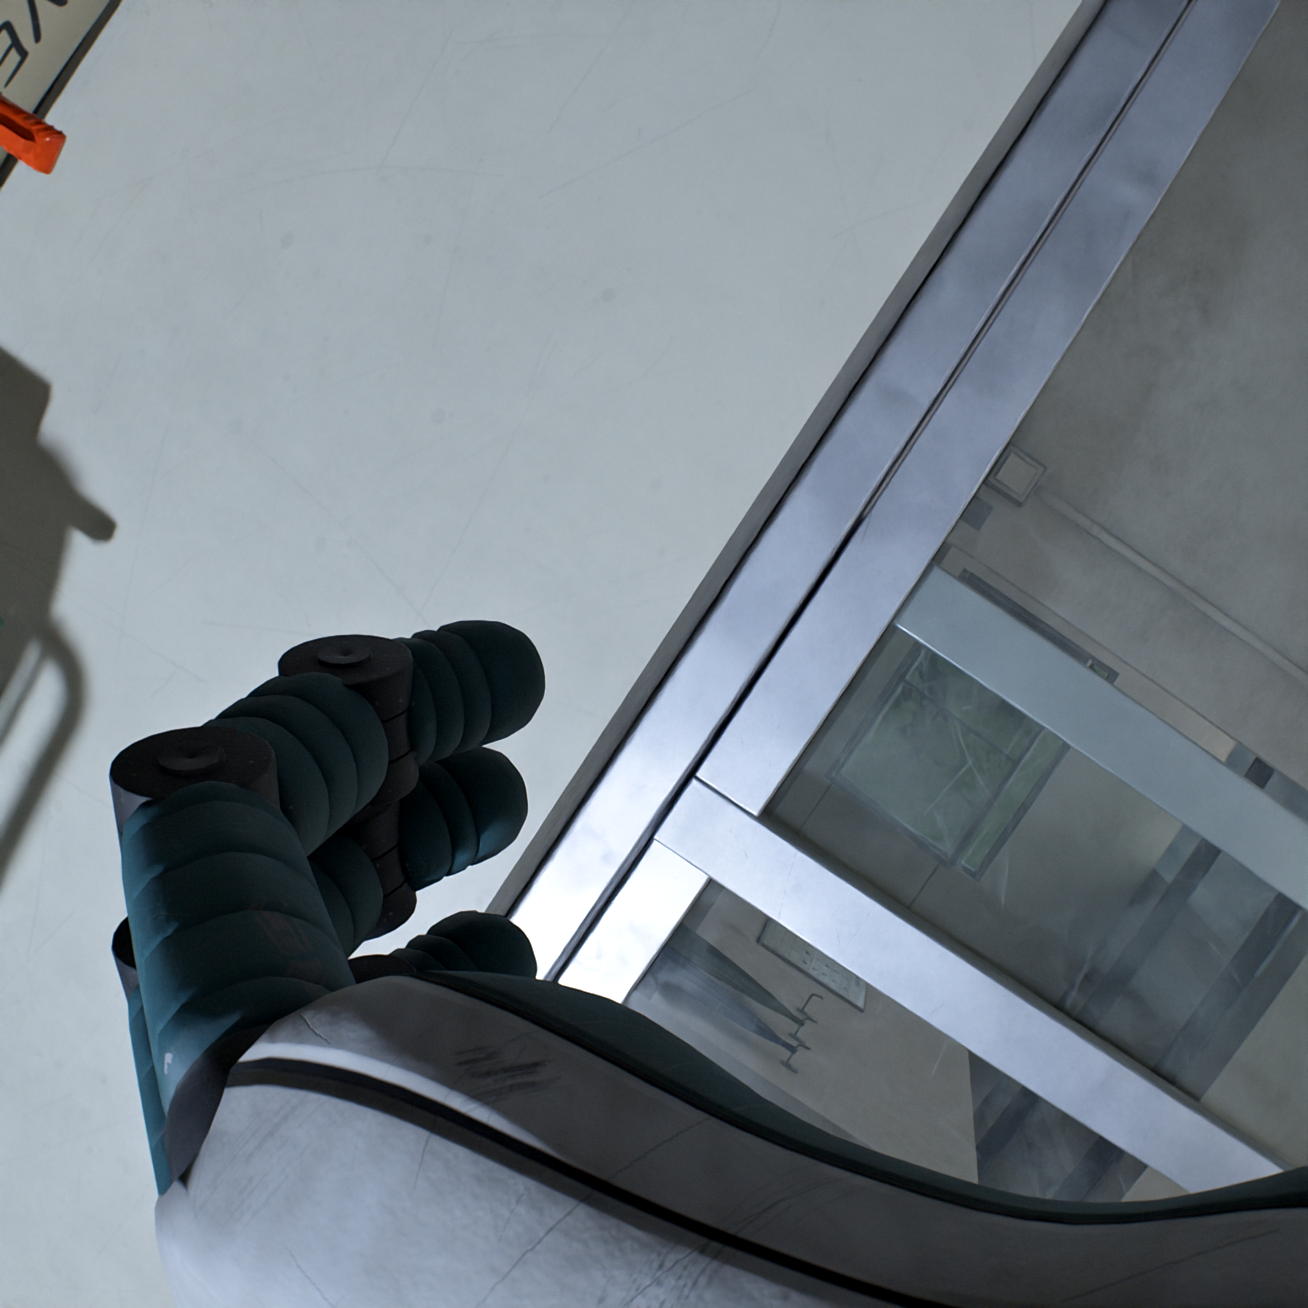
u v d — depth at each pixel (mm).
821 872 635
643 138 558
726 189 554
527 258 567
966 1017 627
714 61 553
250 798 128
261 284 586
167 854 117
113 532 600
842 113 546
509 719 166
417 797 173
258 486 588
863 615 629
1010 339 615
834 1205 73
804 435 572
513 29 565
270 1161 82
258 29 583
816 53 546
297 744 141
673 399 560
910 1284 67
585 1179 75
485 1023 84
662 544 563
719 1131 78
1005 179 605
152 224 593
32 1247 622
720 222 555
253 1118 85
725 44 552
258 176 585
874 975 633
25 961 615
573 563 568
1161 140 600
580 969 687
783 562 626
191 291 591
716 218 555
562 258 565
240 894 111
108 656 602
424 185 573
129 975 139
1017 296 614
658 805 638
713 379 557
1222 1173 610
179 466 594
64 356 602
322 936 111
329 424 582
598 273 563
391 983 88
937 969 629
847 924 634
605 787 641
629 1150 76
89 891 608
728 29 552
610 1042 84
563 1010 86
